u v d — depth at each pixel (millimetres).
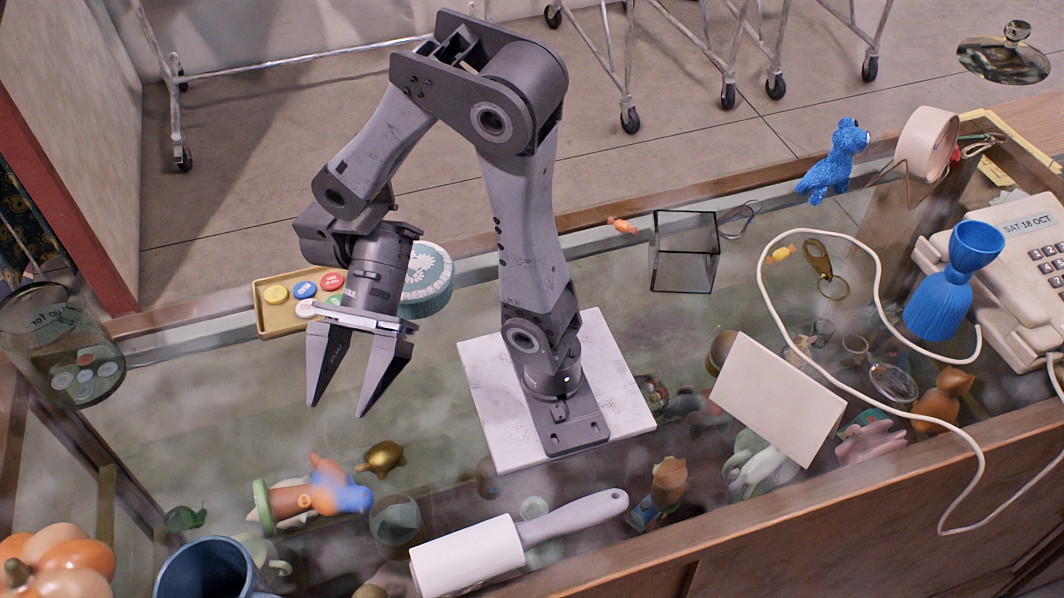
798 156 2701
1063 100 1617
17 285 2000
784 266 2347
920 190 1523
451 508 1489
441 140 2773
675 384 2060
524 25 3305
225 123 2847
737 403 859
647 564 767
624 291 2283
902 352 1355
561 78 615
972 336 1485
